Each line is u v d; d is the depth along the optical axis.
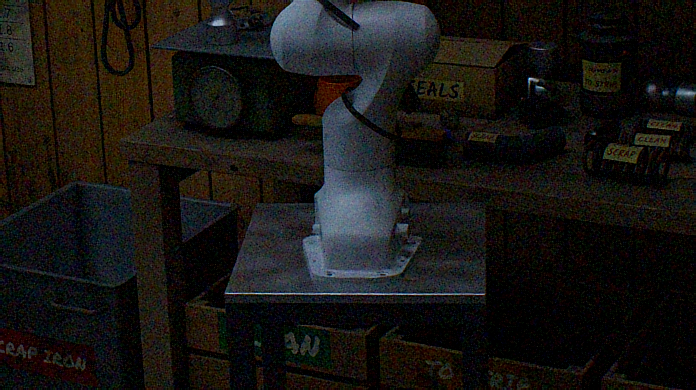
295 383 3.320
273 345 2.996
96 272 4.126
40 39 4.263
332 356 3.259
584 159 2.948
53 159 4.335
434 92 3.364
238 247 4.095
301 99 3.365
